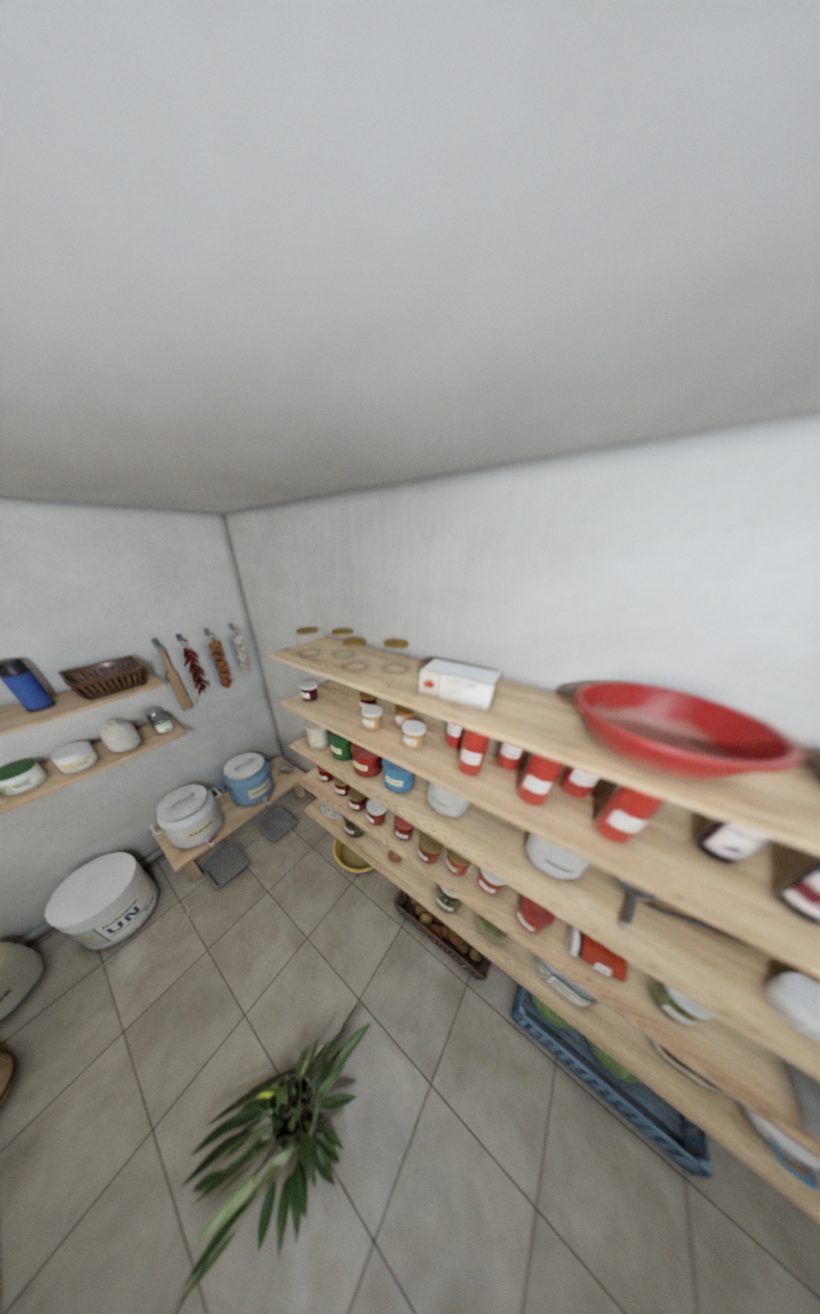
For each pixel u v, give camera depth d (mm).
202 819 1571
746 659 567
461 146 133
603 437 500
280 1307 731
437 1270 766
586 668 745
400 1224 818
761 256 186
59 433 446
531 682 850
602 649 707
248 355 274
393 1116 974
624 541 603
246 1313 726
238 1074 1056
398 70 111
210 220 161
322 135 129
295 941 1411
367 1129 952
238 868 1735
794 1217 819
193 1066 1074
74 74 111
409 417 410
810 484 448
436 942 1397
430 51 107
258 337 251
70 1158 915
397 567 965
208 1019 1181
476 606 855
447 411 394
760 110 123
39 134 127
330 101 119
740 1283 747
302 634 1072
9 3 96
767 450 458
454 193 150
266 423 422
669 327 247
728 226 168
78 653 1213
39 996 1249
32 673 1037
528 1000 1213
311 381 318
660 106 122
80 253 178
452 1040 1121
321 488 888
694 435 495
